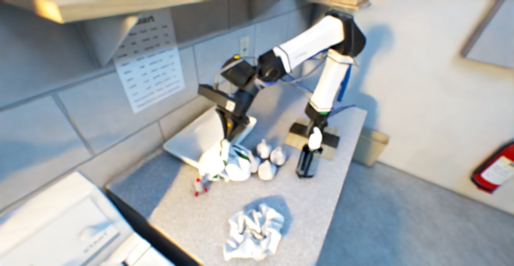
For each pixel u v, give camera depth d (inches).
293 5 50.94
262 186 25.96
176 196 24.10
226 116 21.27
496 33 44.63
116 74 21.33
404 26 55.01
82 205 16.06
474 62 51.90
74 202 15.62
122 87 22.35
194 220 22.12
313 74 74.77
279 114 38.09
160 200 23.58
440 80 57.25
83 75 18.91
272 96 42.81
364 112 40.61
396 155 75.24
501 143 57.86
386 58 60.89
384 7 55.00
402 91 63.35
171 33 25.00
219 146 25.61
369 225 60.19
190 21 26.75
